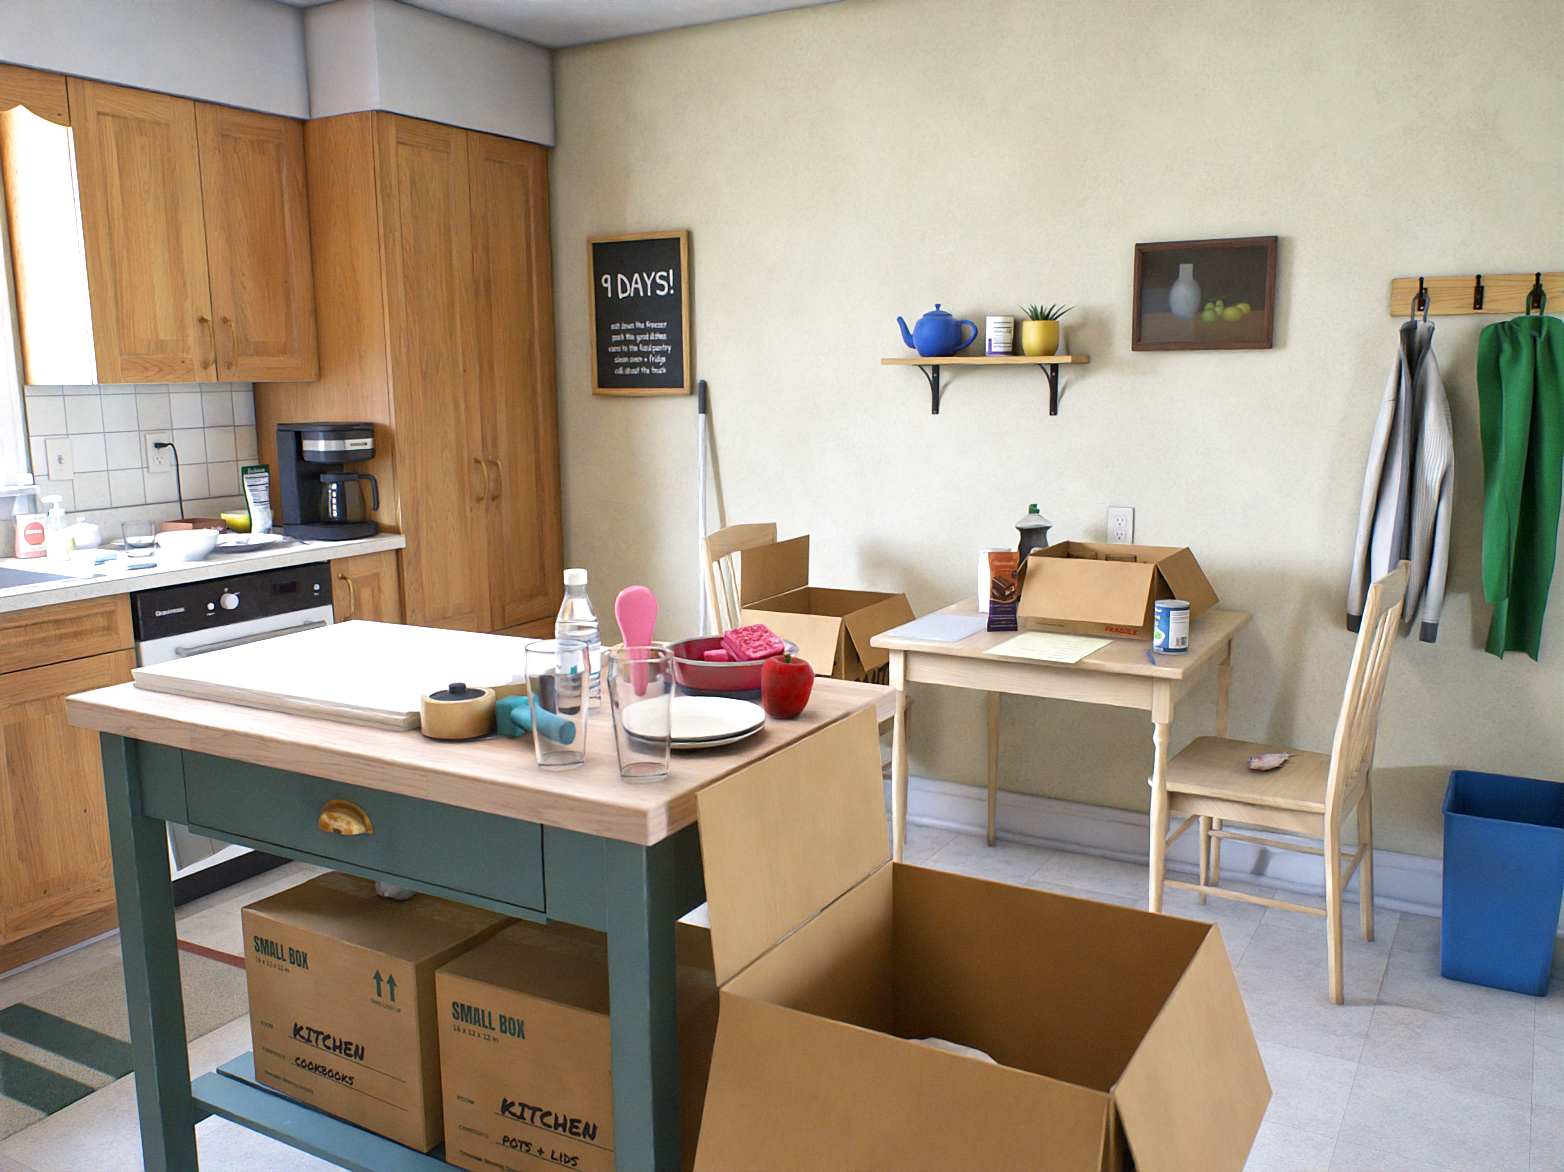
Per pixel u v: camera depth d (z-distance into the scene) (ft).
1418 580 10.405
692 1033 5.905
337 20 12.333
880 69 12.412
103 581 10.244
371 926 6.847
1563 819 10.295
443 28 12.848
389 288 12.583
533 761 5.431
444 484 13.416
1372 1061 8.735
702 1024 5.979
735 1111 4.818
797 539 12.542
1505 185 10.047
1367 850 10.435
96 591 10.201
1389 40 10.285
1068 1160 4.233
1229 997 5.350
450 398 13.395
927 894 6.149
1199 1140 4.681
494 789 5.207
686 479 14.232
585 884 5.264
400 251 12.666
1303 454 11.066
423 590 13.307
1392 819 11.159
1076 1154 4.225
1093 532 12.072
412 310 12.876
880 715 6.504
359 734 5.861
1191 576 10.666
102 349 11.175
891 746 13.475
